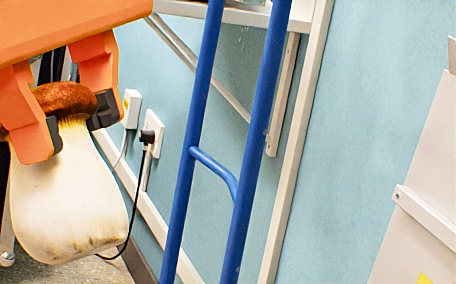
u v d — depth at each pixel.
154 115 2.920
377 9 1.776
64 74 3.489
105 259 3.015
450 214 1.405
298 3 2.046
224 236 2.340
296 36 2.058
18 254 2.940
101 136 3.418
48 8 0.537
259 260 2.142
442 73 1.562
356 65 1.829
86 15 0.568
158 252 2.780
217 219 2.392
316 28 1.957
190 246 2.546
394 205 1.657
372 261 1.704
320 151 1.930
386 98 1.717
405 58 1.671
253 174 1.560
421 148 1.507
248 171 1.558
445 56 1.558
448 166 1.435
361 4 1.833
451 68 1.474
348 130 1.833
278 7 1.504
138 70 3.146
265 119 1.542
